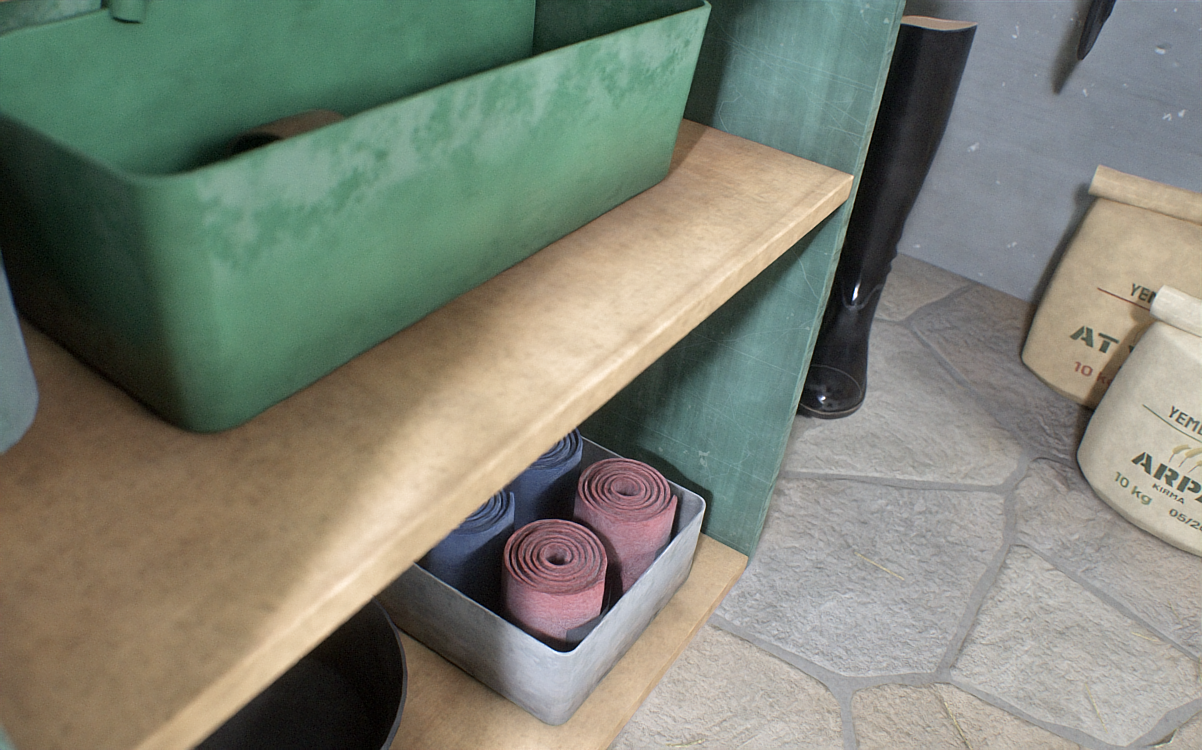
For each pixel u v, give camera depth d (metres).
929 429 1.185
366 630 0.638
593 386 0.391
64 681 0.244
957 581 0.967
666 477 0.840
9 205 0.326
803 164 0.619
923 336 1.375
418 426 0.355
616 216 0.521
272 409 0.353
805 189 0.584
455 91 0.353
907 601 0.937
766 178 0.591
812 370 1.183
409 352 0.394
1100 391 1.229
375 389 0.371
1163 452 1.000
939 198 1.524
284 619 0.274
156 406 0.334
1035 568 0.993
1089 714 0.834
